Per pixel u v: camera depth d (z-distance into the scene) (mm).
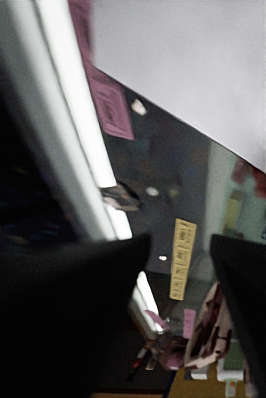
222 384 598
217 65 91
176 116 107
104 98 105
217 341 154
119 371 1943
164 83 95
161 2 75
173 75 93
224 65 91
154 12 77
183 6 76
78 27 83
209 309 209
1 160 870
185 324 373
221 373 358
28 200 1046
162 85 96
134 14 77
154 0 74
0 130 775
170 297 285
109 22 78
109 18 77
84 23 82
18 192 1005
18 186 978
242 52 88
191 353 170
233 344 421
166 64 90
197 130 113
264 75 95
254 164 130
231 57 89
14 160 876
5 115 737
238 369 374
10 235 1241
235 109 106
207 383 586
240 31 83
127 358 2081
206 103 103
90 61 93
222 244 51
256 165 130
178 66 91
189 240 195
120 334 2284
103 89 102
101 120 113
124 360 2052
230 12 78
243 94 101
